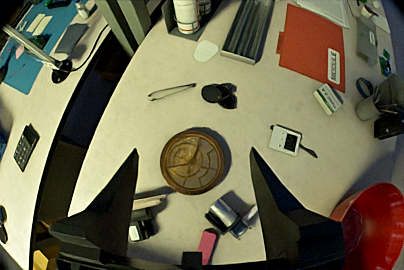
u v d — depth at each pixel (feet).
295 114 1.718
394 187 1.135
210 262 1.536
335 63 1.793
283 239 0.347
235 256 1.543
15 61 1.848
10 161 1.644
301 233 0.282
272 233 0.398
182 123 1.702
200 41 1.822
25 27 1.952
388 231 1.272
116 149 1.669
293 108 1.726
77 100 4.543
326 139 1.687
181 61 1.788
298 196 1.615
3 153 1.646
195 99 1.732
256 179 0.469
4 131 1.698
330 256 0.274
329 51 1.814
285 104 1.731
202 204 1.608
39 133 1.692
